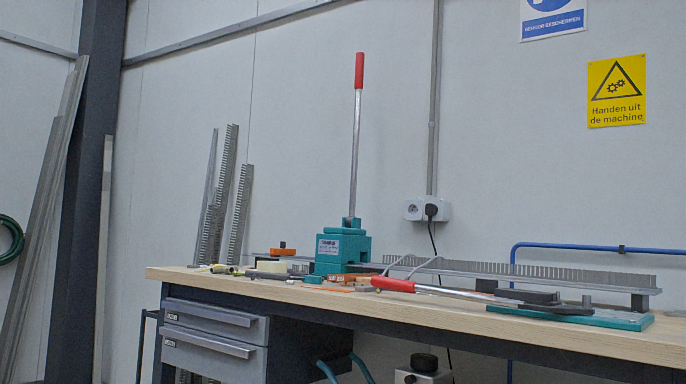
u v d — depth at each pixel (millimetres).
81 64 2997
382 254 1880
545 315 1009
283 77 2304
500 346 1046
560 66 1554
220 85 2583
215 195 2508
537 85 1591
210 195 2541
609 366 921
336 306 1243
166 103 2871
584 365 946
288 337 1513
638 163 1398
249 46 2474
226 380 1517
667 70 1378
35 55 2935
